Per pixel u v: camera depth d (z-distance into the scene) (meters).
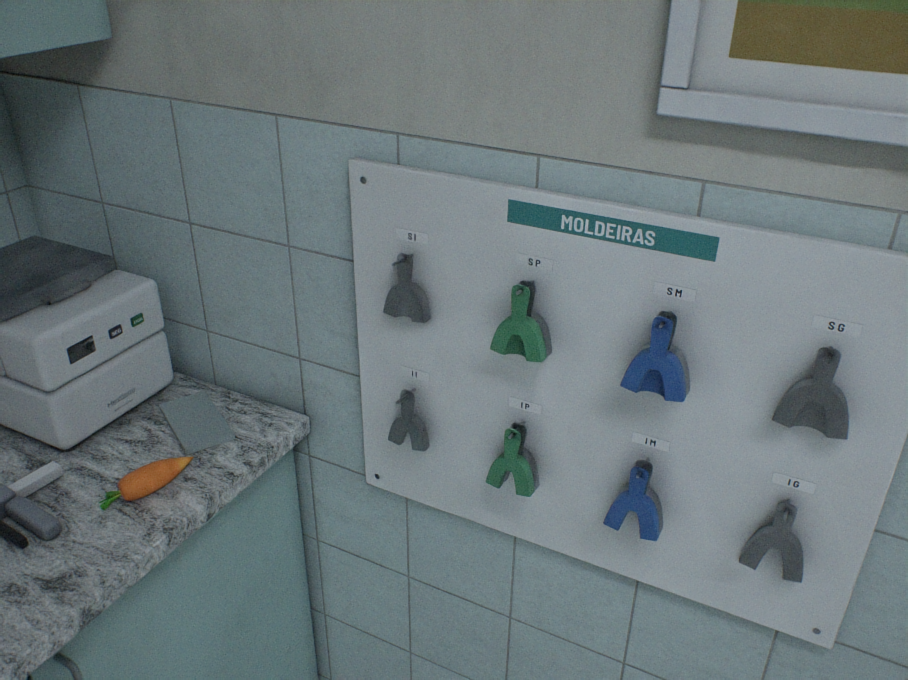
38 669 1.025
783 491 1.015
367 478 1.369
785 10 0.795
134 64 1.240
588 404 1.094
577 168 0.974
